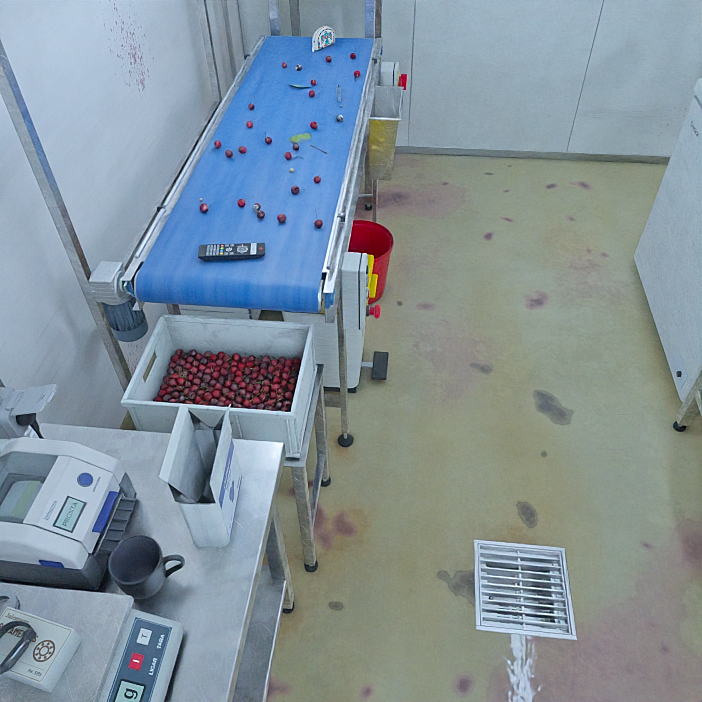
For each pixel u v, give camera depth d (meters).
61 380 1.799
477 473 2.155
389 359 2.533
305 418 1.597
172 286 1.546
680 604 1.835
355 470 2.170
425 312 2.723
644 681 1.694
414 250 3.030
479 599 1.866
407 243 3.070
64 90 1.715
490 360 2.521
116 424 2.165
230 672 1.030
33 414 1.251
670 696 1.668
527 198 3.329
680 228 2.408
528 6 3.071
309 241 1.645
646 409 2.337
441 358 2.532
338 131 2.061
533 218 3.201
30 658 0.921
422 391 2.413
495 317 2.695
